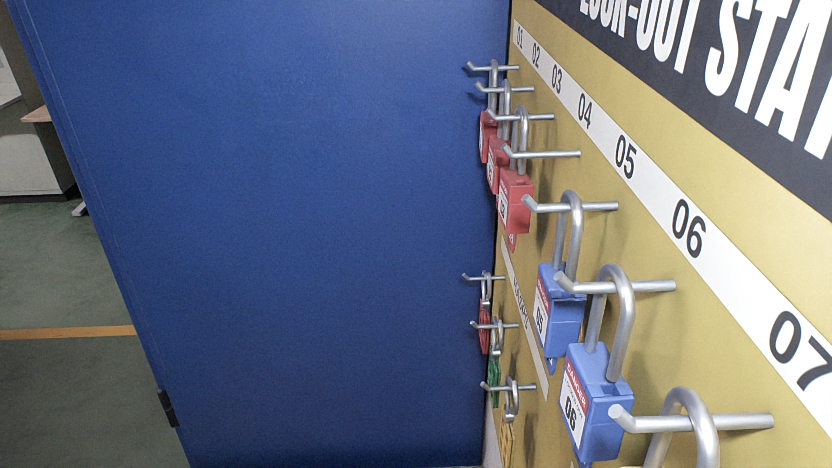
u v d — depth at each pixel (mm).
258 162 707
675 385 230
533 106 469
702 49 199
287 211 747
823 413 146
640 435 268
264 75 647
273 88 656
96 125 674
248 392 934
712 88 194
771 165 164
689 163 212
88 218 3685
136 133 681
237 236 766
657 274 243
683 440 225
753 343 176
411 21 619
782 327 161
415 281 817
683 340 222
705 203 202
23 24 624
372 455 1035
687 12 209
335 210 748
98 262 3225
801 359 154
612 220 295
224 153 699
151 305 828
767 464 171
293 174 717
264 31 621
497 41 634
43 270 3167
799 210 153
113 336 2665
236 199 735
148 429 2186
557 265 321
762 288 170
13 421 2236
